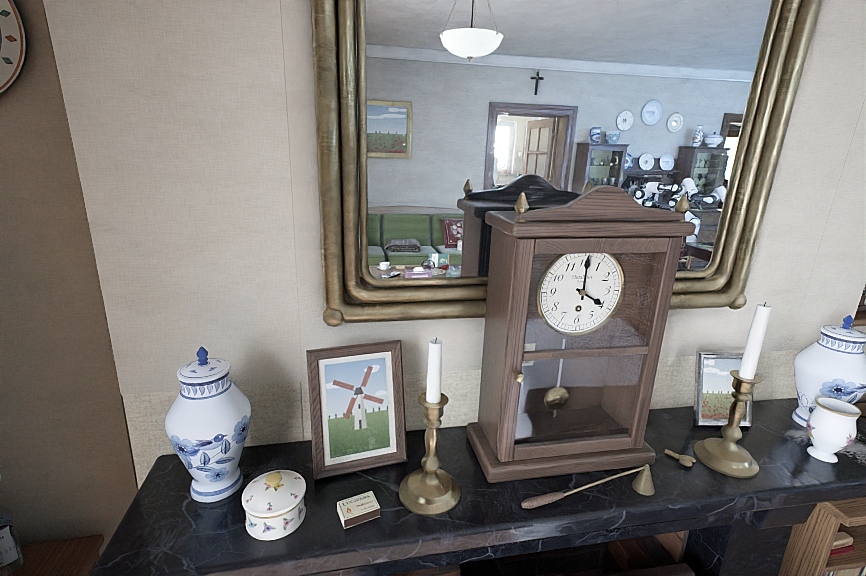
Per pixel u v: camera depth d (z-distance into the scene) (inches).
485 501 28.29
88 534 48.62
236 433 26.65
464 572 43.88
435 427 26.89
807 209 36.59
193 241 28.13
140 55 24.88
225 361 27.39
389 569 33.35
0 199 38.32
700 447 33.64
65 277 40.96
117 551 24.28
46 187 38.69
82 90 24.84
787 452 34.30
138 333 29.10
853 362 34.81
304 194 28.61
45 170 38.32
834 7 32.05
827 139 35.05
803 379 36.89
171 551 24.32
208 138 26.66
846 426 32.20
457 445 33.46
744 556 41.55
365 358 30.46
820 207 36.78
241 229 28.48
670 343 37.85
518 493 29.05
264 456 31.65
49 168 38.33
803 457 33.82
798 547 49.59
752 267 37.21
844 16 32.39
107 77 24.88
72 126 25.22
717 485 30.55
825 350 35.87
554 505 28.20
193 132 26.42
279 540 25.11
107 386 44.50
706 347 38.73
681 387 39.57
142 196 26.87
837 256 38.58
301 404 32.90
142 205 27.00
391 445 31.30
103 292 27.98
